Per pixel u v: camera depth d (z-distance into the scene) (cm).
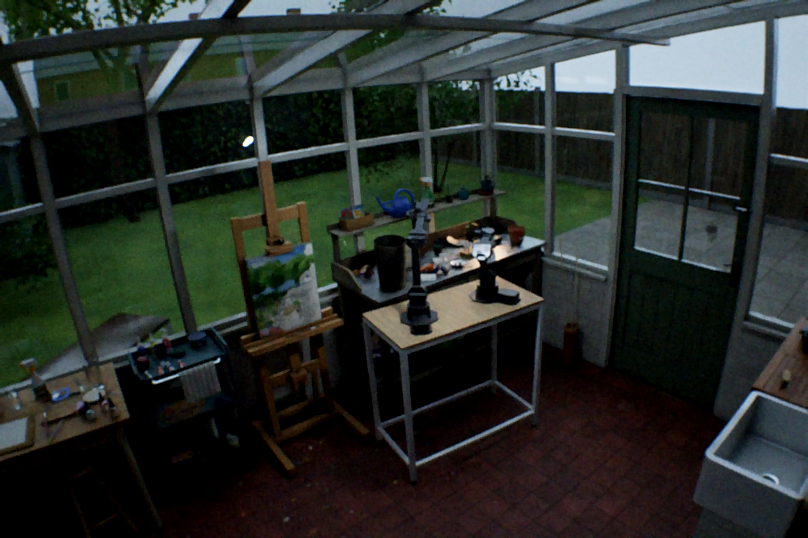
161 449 257.1
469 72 389.9
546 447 303.2
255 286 276.5
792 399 183.0
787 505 138.4
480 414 340.8
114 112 245.0
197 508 262.4
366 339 292.2
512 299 288.1
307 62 229.3
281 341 284.7
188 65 176.0
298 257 289.2
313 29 150.4
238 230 270.5
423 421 337.5
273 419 310.7
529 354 410.0
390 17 163.5
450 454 304.5
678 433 299.4
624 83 312.2
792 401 181.9
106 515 250.7
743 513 153.2
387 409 339.8
